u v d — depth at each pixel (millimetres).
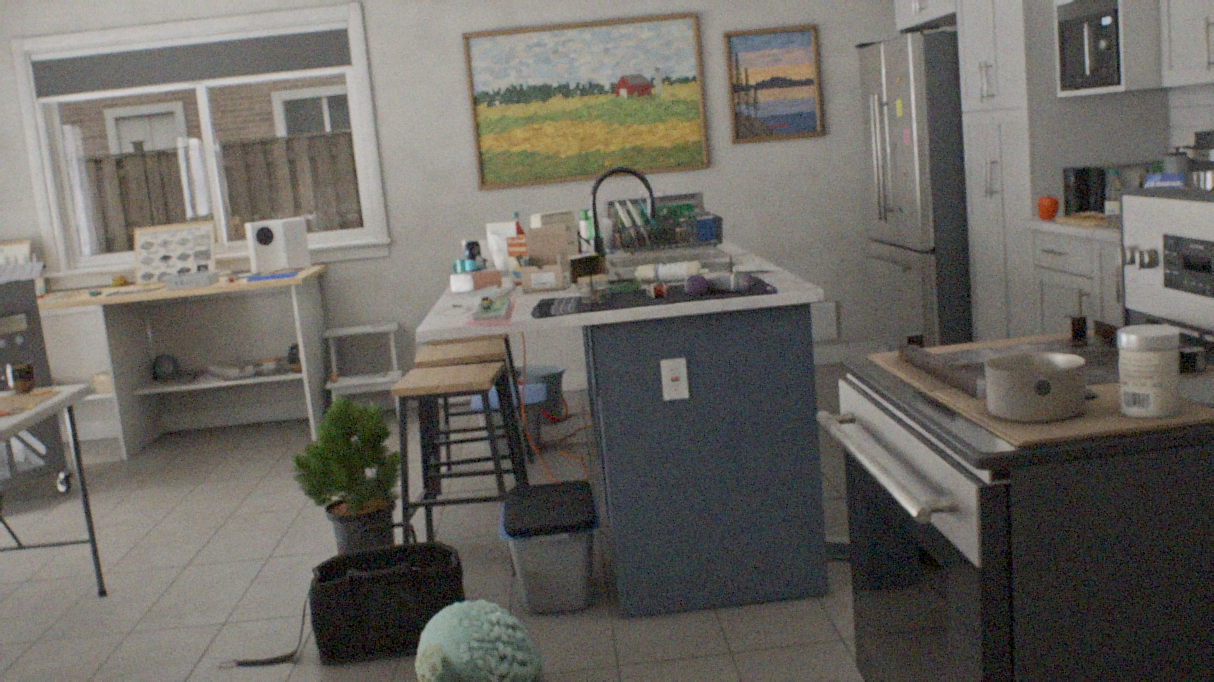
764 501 3391
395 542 4315
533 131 6500
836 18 6505
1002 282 5148
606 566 3867
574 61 6451
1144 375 1605
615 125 6521
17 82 6287
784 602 3430
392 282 6600
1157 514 1570
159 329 6566
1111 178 4534
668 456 3352
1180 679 1613
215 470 5645
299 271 6197
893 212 5939
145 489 5404
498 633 2781
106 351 5945
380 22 6367
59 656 3504
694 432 3345
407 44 6394
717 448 3357
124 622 3743
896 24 6278
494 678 2742
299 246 6392
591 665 3133
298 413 6679
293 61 6394
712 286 3319
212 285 5940
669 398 3319
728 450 3360
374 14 6358
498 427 4855
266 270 6375
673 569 3408
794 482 3387
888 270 6141
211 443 6242
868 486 2141
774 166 6619
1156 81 4119
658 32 6452
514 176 6534
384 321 6519
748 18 6478
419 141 6483
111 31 6274
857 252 6727
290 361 6403
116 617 3794
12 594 4102
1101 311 4214
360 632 3271
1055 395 1632
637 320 3284
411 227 6557
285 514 4801
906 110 5542
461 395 3815
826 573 3438
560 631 3376
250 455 5888
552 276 3760
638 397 3319
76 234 6559
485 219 6574
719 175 6610
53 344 6544
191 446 6214
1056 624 1587
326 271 6569
